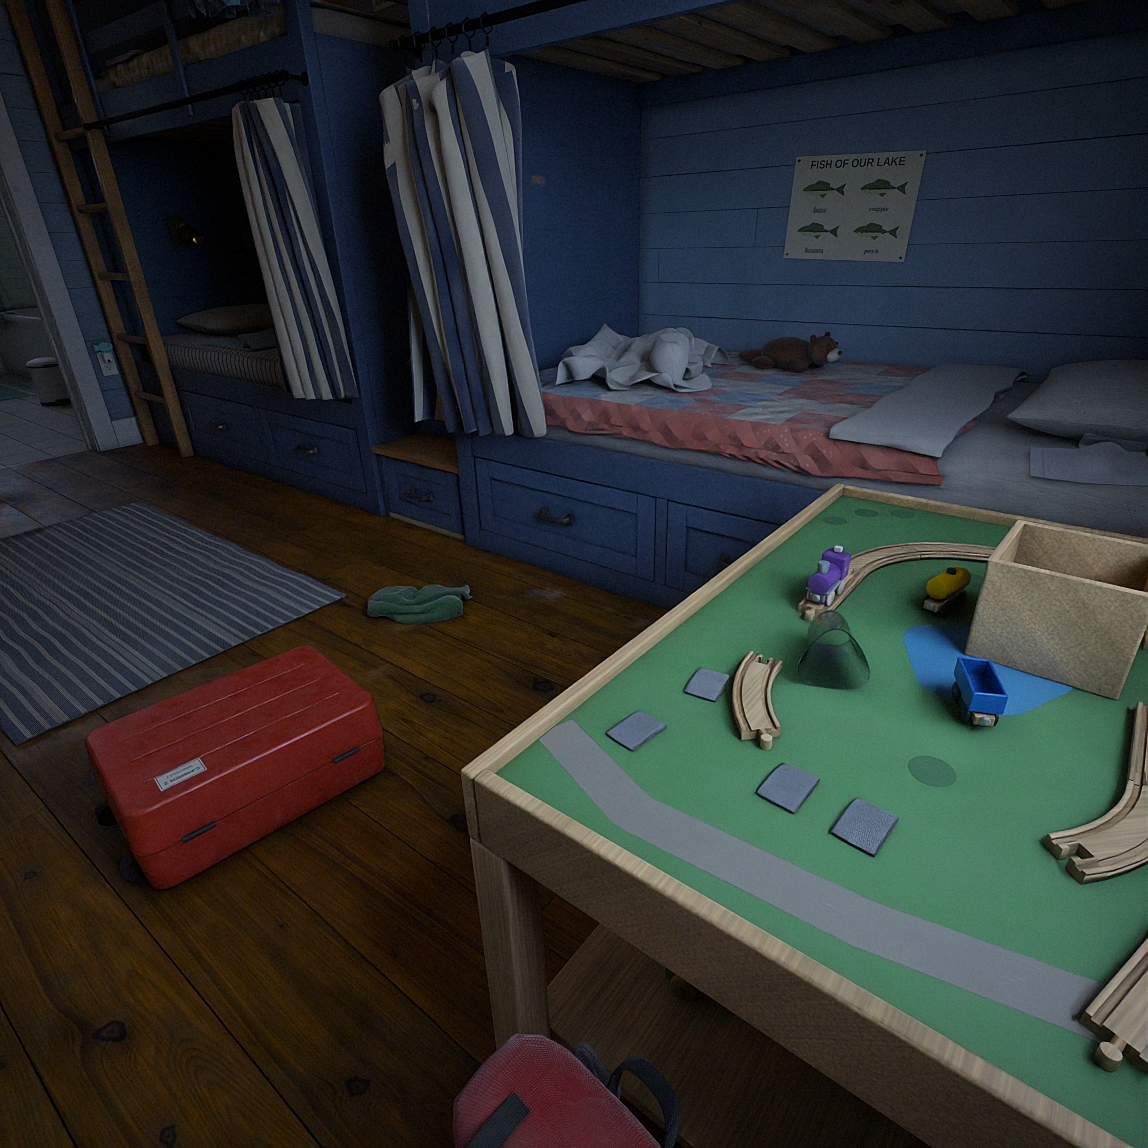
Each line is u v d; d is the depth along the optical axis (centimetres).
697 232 258.5
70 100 317.6
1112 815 59.1
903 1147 73.4
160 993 100.7
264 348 307.2
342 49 212.8
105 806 125.9
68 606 207.5
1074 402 143.4
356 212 229.4
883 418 158.7
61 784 140.3
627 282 272.1
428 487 248.4
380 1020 96.2
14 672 176.2
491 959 76.5
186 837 112.9
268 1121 85.8
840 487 132.8
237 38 227.0
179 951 106.5
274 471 309.5
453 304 183.3
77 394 352.6
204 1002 99.4
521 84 207.5
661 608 197.9
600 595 206.0
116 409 366.4
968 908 52.8
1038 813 61.1
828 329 242.2
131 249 310.2
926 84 201.6
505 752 68.0
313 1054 92.6
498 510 227.1
